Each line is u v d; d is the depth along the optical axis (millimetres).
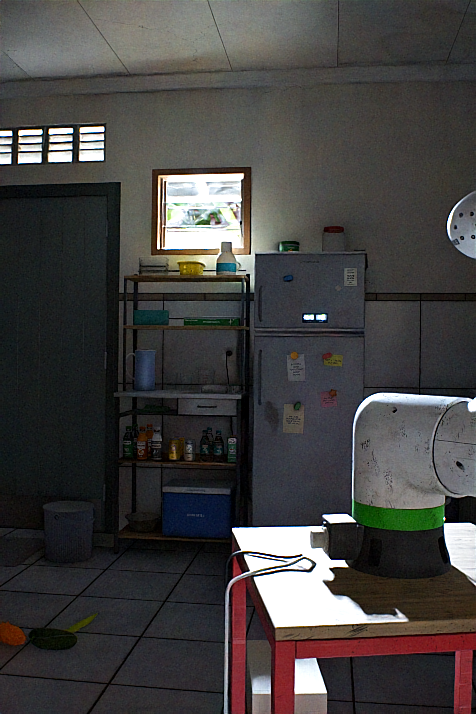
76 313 4266
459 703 1276
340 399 3428
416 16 3373
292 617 822
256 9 3333
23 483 4311
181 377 4189
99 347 4247
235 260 3968
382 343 4035
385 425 985
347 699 2202
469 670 1277
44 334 4293
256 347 3482
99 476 4247
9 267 4324
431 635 814
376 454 992
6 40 3676
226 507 3776
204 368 4171
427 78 3987
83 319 4262
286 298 3463
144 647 2590
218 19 3440
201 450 3812
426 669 2418
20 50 3803
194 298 4179
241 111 4142
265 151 4123
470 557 1073
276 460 3469
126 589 3235
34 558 3699
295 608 852
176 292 4193
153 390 4042
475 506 2511
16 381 4317
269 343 3473
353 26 3495
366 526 1007
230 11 3356
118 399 3812
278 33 3586
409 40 3640
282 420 3465
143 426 3888
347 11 3339
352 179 4057
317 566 1025
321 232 4081
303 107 4094
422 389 4005
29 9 3337
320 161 4081
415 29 3512
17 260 4317
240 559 1129
